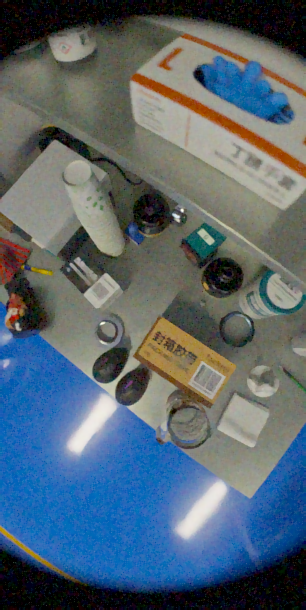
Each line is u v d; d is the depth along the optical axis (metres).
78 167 0.418
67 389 1.513
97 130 0.326
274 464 0.648
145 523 1.392
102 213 0.503
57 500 1.419
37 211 0.593
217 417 0.670
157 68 0.261
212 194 0.309
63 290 0.726
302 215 0.303
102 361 0.639
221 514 1.390
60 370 1.529
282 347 0.691
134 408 0.678
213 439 0.662
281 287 0.544
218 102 0.252
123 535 1.382
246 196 0.308
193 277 0.724
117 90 0.335
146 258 0.734
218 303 0.712
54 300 0.723
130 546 1.370
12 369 1.535
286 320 0.701
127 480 1.432
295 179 0.249
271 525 1.368
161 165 0.316
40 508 1.412
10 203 0.598
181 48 0.266
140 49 0.348
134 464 1.445
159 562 1.350
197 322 0.706
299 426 0.660
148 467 1.441
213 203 0.307
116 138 0.323
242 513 1.386
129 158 0.318
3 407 1.504
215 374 0.583
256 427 0.656
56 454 1.460
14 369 1.535
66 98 0.336
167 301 0.716
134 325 0.708
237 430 0.651
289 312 0.535
